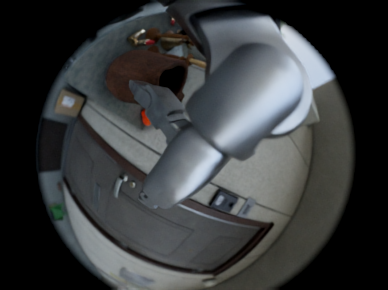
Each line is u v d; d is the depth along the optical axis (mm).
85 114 340
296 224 371
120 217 373
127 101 131
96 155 375
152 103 59
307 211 336
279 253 284
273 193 448
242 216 415
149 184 59
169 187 52
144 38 77
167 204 61
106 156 385
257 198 434
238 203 421
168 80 161
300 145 502
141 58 71
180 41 128
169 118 62
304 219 317
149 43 76
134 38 55
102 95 113
